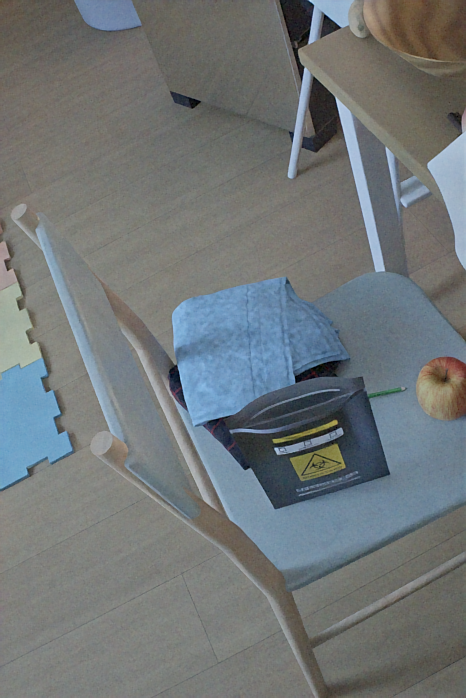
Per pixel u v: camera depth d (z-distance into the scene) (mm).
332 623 1349
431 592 1332
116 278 2002
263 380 1045
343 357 1071
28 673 1447
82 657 1438
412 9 981
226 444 1057
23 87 2713
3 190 2376
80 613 1492
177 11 2006
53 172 2354
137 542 1548
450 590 1325
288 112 2014
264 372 1050
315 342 1066
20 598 1546
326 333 1080
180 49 2135
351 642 1321
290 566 950
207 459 1072
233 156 2156
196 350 1097
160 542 1534
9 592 1561
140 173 2228
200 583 1461
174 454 783
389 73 980
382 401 1048
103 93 2536
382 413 1037
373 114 942
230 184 2090
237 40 1927
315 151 2064
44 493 1679
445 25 986
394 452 1000
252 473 1040
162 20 2085
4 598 1556
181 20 2025
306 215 1943
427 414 1017
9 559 1606
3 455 1758
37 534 1623
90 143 2388
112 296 983
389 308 1133
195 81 2209
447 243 1768
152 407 818
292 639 1052
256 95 2055
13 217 855
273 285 1154
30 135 2514
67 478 1685
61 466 1708
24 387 1860
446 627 1291
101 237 2113
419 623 1307
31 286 2078
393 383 1059
